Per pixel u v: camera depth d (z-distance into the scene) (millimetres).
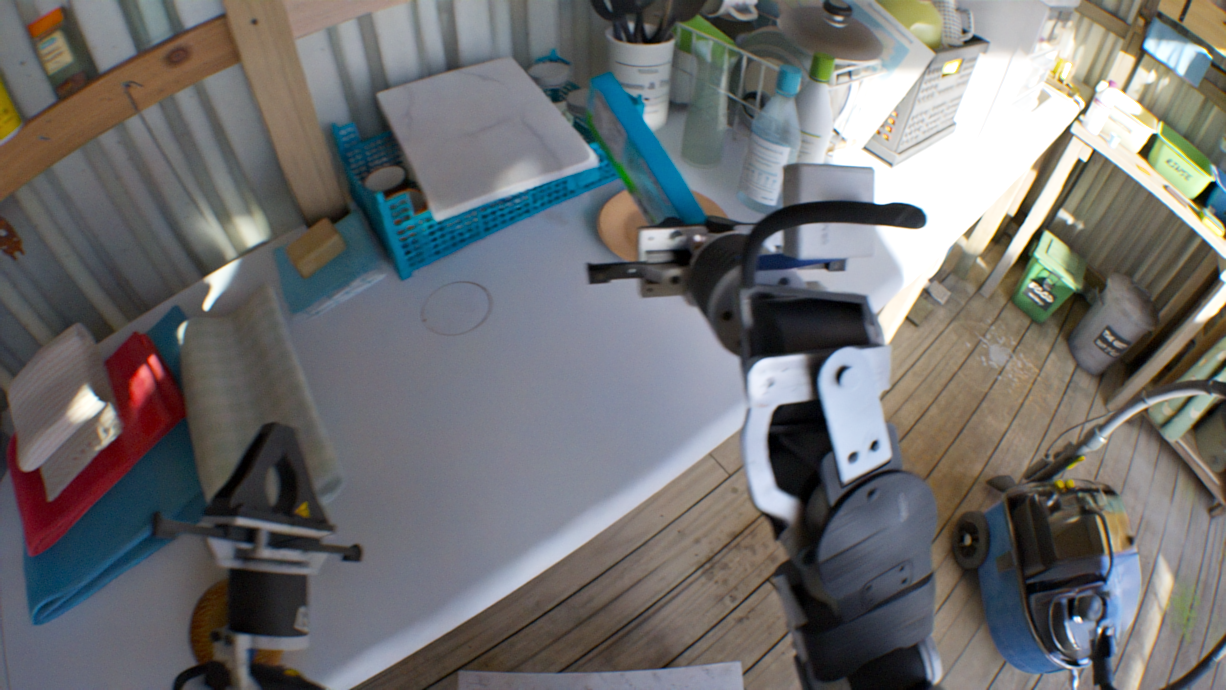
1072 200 1772
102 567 352
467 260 653
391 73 691
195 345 503
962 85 835
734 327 274
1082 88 1407
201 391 459
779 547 1294
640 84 781
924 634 228
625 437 503
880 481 197
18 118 334
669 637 1153
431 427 504
